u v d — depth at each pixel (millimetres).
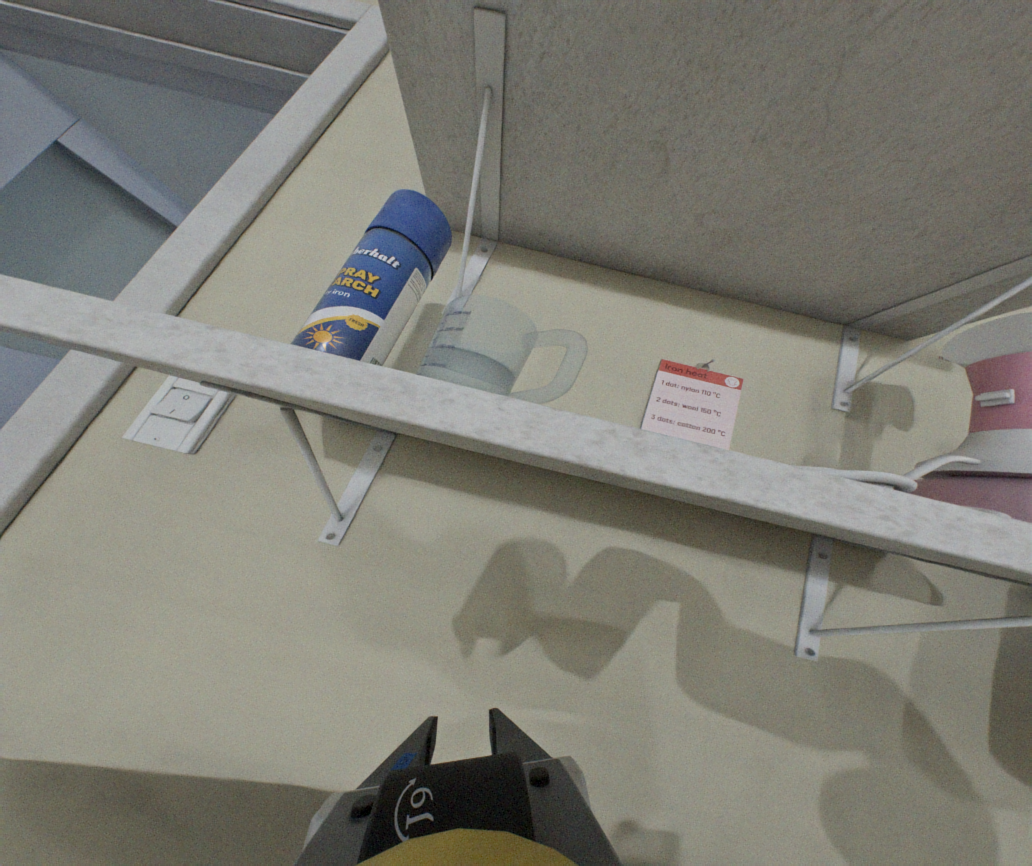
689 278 296
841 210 203
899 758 223
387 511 242
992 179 169
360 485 243
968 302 249
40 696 202
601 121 186
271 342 62
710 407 276
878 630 201
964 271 224
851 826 212
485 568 237
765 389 288
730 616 239
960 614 249
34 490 229
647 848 202
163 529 230
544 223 272
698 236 248
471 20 156
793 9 130
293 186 311
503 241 307
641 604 237
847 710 228
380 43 350
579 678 223
